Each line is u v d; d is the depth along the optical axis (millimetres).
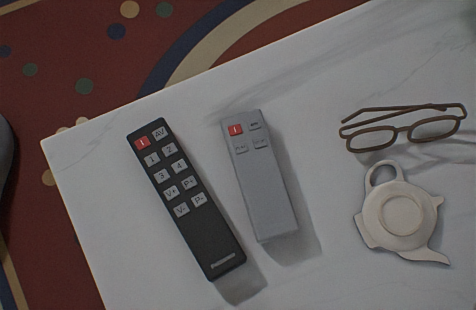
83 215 692
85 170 705
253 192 673
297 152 710
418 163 707
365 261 678
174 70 1217
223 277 674
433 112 723
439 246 682
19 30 1239
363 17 754
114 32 1239
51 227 1137
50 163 708
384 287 671
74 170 705
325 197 697
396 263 678
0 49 1229
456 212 692
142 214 692
